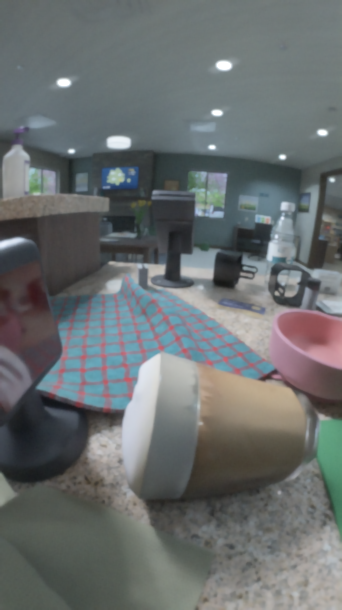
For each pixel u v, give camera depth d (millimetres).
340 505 99
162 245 520
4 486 99
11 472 107
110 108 2789
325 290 534
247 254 6408
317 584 57
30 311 118
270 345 240
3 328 97
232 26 998
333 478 120
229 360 256
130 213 6288
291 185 5818
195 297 444
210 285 519
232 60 1497
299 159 4648
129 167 5689
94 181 5973
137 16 914
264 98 2188
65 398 160
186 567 77
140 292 359
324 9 552
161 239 501
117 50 1372
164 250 535
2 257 97
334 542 78
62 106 2485
